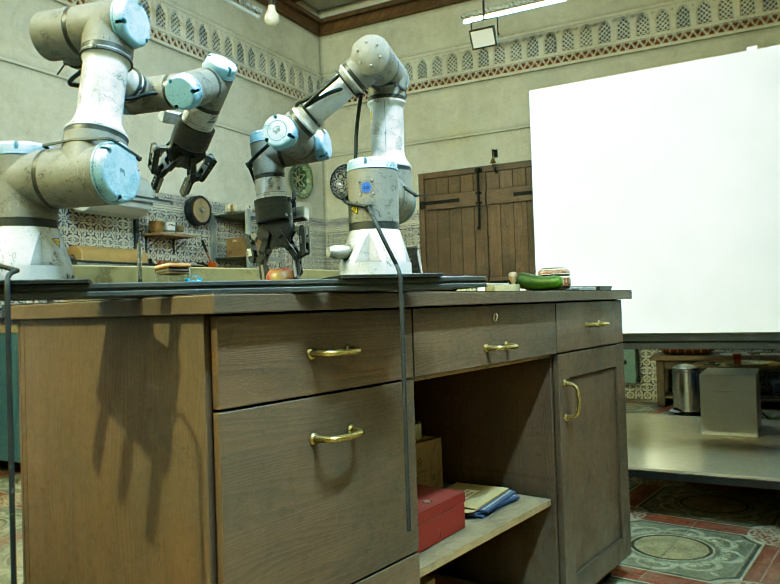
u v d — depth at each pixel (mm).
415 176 7585
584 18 6762
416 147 7580
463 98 7332
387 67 1280
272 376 1138
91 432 1249
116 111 1057
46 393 1345
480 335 1649
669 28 6399
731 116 2760
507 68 7106
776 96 2684
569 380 2042
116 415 1201
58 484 1320
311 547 1192
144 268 1719
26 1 4893
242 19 6944
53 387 1329
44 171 1017
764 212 2704
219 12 6650
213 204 6466
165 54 6023
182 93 1256
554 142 3103
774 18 6016
